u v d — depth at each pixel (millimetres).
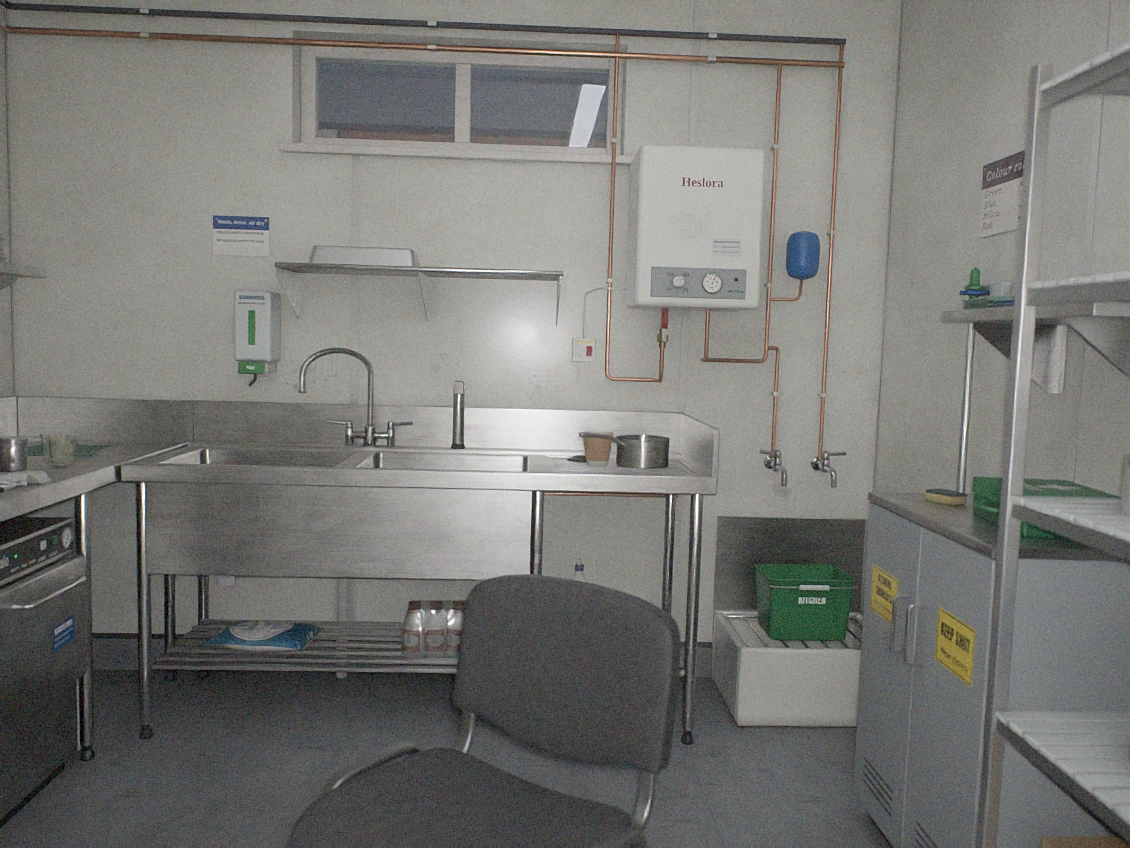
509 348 3441
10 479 2379
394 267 3095
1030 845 1859
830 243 3419
